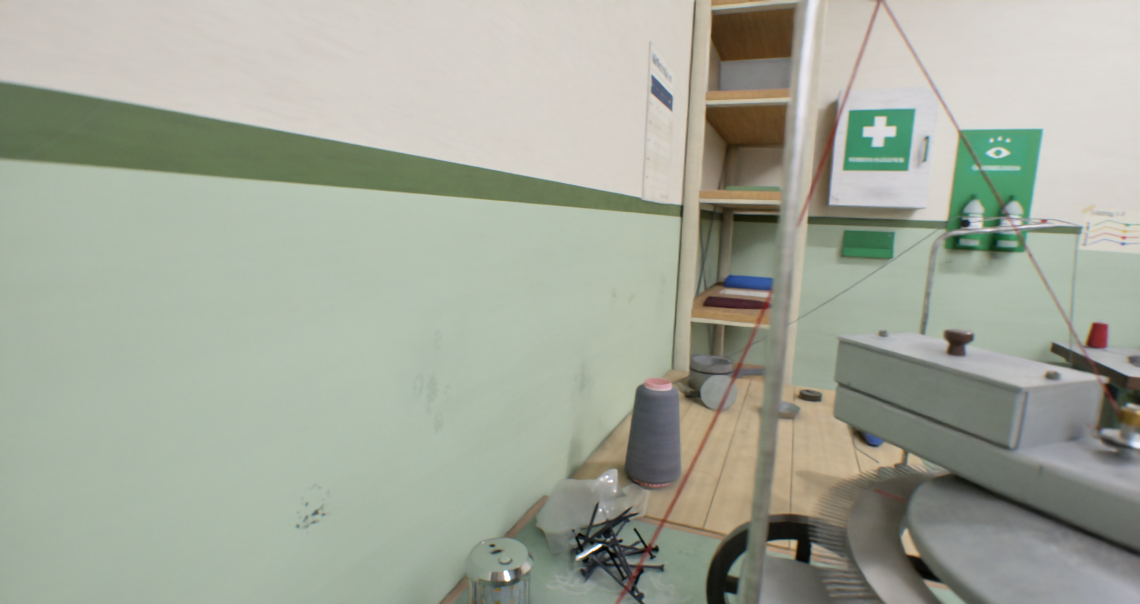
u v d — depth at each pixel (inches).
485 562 21.09
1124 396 66.70
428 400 22.00
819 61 57.63
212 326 13.34
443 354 22.69
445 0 20.63
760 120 73.26
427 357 21.69
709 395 52.94
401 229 19.57
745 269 101.15
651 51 46.91
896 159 85.07
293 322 15.59
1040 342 86.00
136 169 11.44
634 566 26.36
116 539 11.66
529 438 31.31
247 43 13.51
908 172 84.73
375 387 19.04
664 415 35.65
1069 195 82.14
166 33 11.74
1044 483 11.58
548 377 33.05
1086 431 12.99
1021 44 81.76
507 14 24.88
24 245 9.78
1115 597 9.15
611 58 38.21
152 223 11.84
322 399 16.84
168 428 12.55
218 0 12.72
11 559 9.87
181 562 13.07
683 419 49.40
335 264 16.86
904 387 14.78
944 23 84.95
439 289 22.03
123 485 11.73
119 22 10.87
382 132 18.24
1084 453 12.10
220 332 13.55
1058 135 81.63
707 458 41.27
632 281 48.30
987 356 14.85
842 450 43.50
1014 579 10.00
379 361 19.12
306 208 15.65
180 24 11.99
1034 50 81.27
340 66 16.31
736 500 35.03
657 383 37.72
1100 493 10.68
